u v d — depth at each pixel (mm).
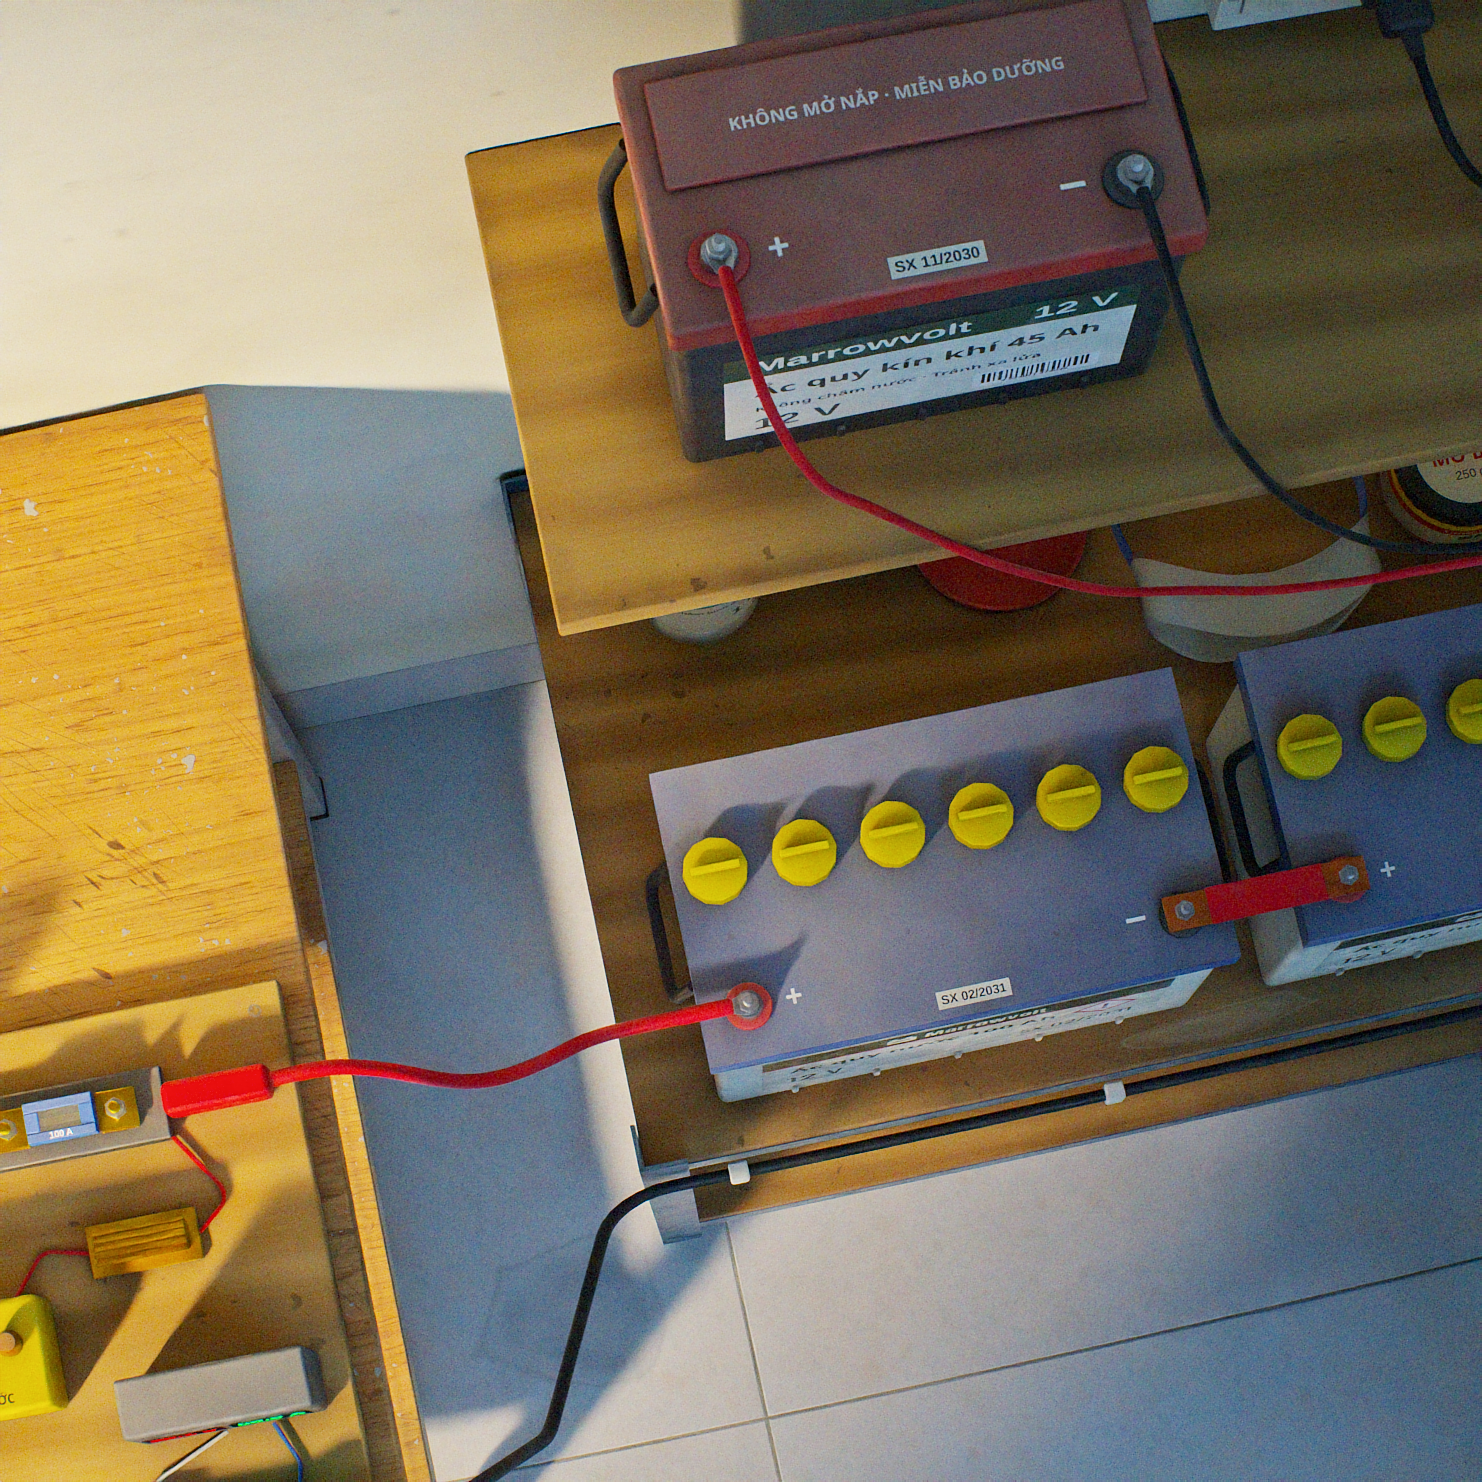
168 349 1802
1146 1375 2492
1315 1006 2055
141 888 1792
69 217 1608
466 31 1507
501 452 2085
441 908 2581
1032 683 2105
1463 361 1606
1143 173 1404
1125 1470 2475
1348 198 1627
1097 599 2118
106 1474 1702
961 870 1874
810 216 1418
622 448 1598
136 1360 1716
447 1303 2508
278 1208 1735
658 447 1598
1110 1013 2007
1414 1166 2528
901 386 1541
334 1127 1761
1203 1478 2473
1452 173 1630
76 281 1685
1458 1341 2495
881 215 1418
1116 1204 2523
